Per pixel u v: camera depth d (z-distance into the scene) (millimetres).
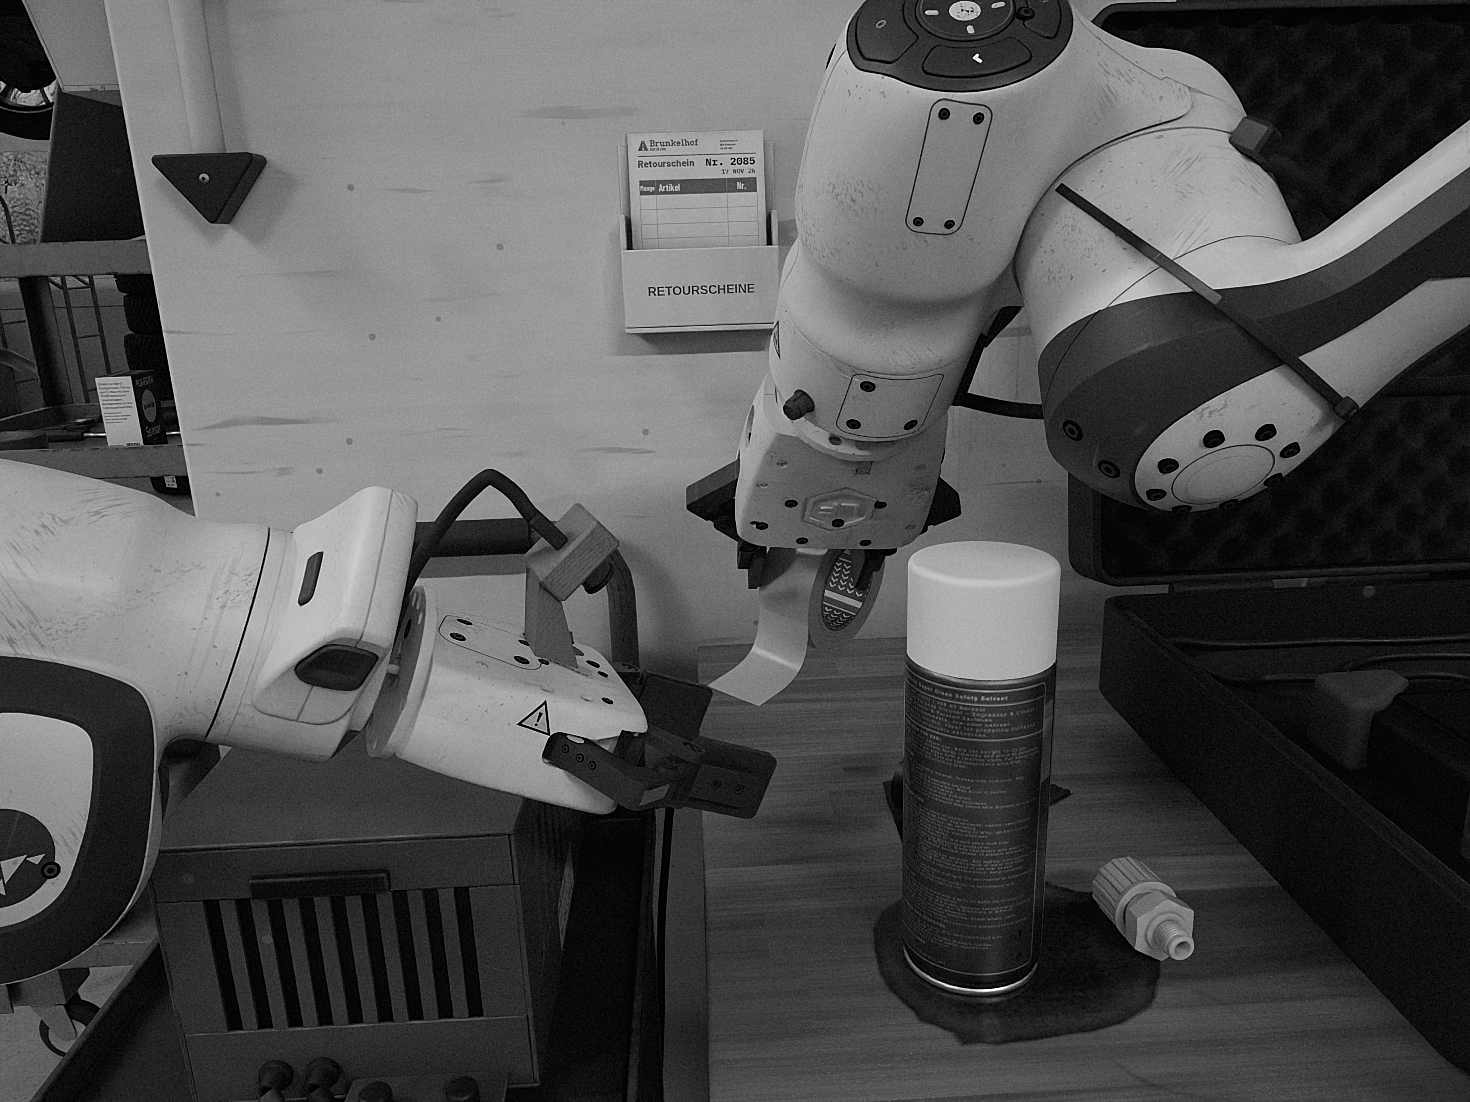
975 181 361
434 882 564
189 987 575
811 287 432
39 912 359
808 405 471
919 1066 431
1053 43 344
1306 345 331
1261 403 342
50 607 371
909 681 452
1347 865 473
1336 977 475
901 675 816
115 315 7023
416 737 431
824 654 862
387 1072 596
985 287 415
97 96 845
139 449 1386
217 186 780
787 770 676
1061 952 496
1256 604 754
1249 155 376
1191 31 730
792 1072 430
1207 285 335
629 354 856
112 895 377
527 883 590
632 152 807
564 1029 663
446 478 877
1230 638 761
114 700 375
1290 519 773
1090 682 793
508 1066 598
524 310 843
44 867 359
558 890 707
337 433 863
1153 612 752
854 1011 463
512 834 559
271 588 407
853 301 417
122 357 7099
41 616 370
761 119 812
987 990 468
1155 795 632
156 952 723
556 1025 666
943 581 423
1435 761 525
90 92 824
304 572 409
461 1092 565
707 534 900
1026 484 901
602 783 439
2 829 354
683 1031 1038
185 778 1776
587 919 770
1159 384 344
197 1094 594
